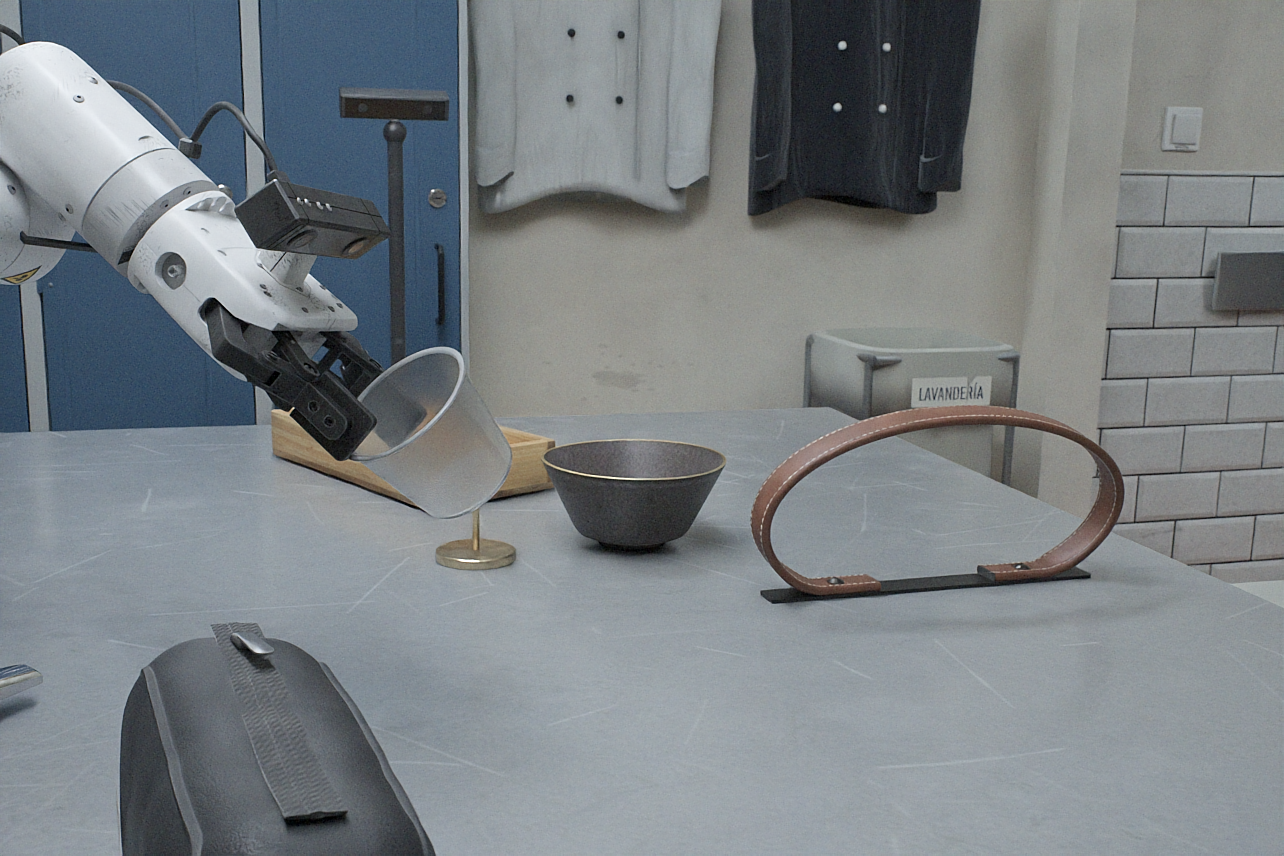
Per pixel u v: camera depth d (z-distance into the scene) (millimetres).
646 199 2393
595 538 1149
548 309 2441
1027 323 2708
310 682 558
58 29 1819
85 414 1922
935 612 1022
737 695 855
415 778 733
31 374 1892
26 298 1872
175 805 470
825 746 784
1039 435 2682
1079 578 1113
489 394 2441
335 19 1914
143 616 977
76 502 1284
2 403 1889
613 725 806
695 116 2353
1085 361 2665
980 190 2639
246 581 1060
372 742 523
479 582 1069
